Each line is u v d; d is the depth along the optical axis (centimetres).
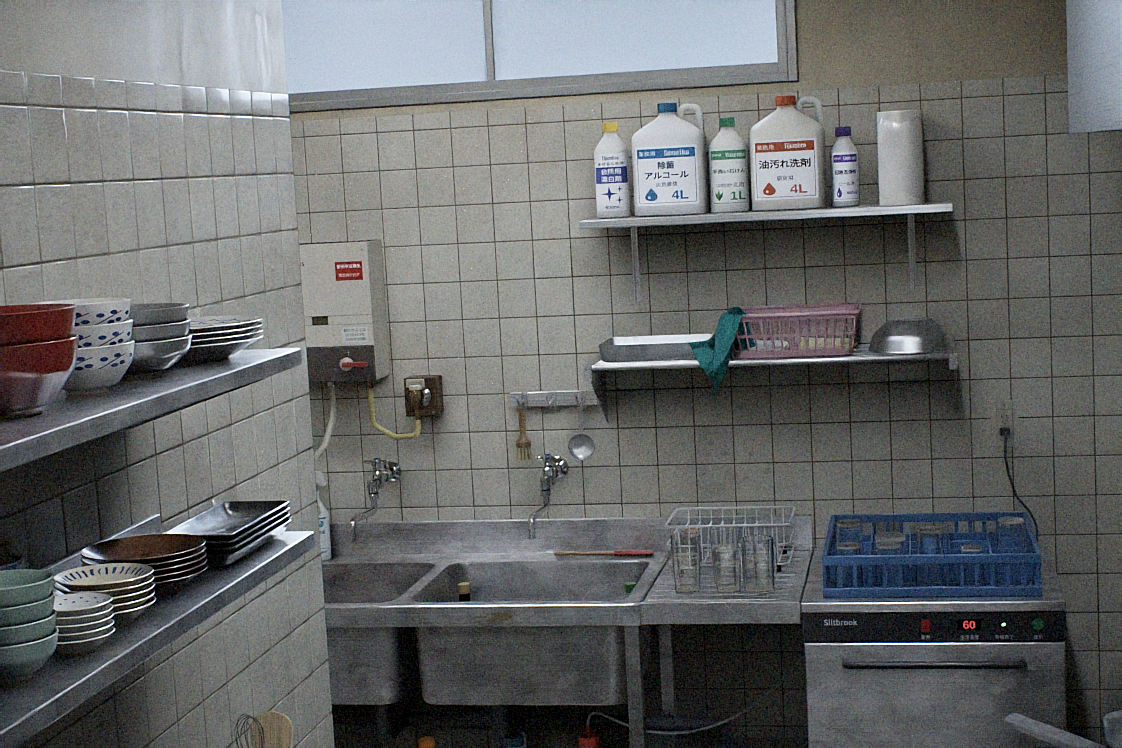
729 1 474.3
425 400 487.8
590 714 451.1
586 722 488.7
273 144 326.1
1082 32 340.5
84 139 251.7
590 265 482.5
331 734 347.4
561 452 490.4
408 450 498.4
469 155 484.9
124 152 264.3
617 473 488.3
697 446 483.3
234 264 305.6
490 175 484.7
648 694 494.4
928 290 467.0
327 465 503.5
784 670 486.6
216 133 299.5
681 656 491.4
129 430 263.1
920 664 414.7
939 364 468.9
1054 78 454.8
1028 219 460.2
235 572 239.8
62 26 246.2
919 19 459.0
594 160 464.4
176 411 258.1
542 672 440.6
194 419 286.7
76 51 250.1
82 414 197.6
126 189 264.6
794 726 488.2
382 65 493.6
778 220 471.9
